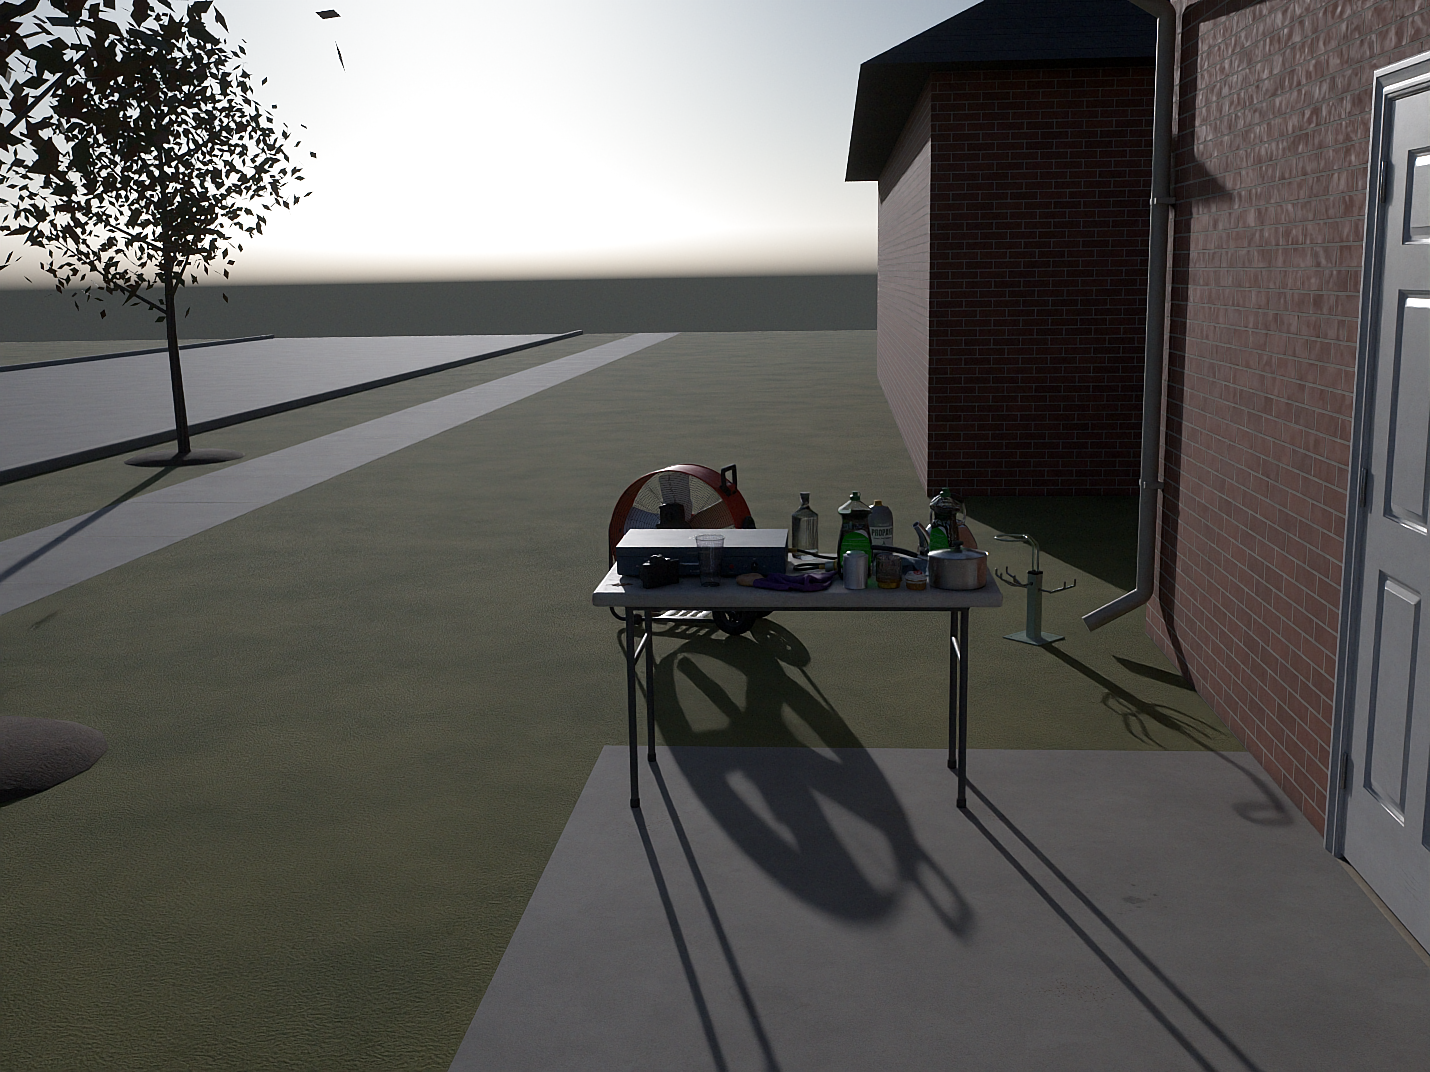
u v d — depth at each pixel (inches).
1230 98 199.39
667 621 263.80
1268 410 182.43
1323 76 161.46
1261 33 184.80
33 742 197.79
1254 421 188.52
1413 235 137.47
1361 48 149.76
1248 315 191.13
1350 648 152.60
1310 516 166.39
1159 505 243.70
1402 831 139.39
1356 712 151.74
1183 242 226.53
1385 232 143.47
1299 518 170.34
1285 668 175.69
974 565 164.89
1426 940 133.66
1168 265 236.74
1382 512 144.48
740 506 261.86
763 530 184.03
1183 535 226.99
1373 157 145.01
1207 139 211.76
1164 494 240.00
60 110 181.35
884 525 181.37
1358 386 149.38
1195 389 219.28
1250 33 189.68
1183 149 226.31
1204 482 214.07
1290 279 173.47
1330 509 159.67
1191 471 221.84
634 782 174.67
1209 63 210.45
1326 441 160.92
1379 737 145.52
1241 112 194.04
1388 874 142.91
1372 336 146.29
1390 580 143.43
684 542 176.76
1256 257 187.42
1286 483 175.22
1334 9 157.78
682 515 259.89
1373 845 146.92
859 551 167.17
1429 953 132.98
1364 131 149.04
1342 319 155.74
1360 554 150.49
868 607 167.04
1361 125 149.88
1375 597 146.38
